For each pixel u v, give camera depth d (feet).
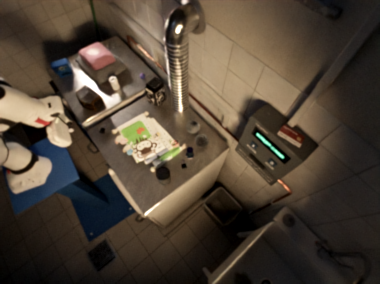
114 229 5.872
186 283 5.305
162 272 5.407
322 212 2.955
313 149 2.232
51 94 7.295
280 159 2.439
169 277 5.357
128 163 3.500
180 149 3.551
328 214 2.868
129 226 5.928
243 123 3.067
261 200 4.444
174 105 3.895
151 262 5.510
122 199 6.244
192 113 4.038
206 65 3.142
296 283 3.875
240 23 2.209
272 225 3.607
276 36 1.964
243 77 2.648
